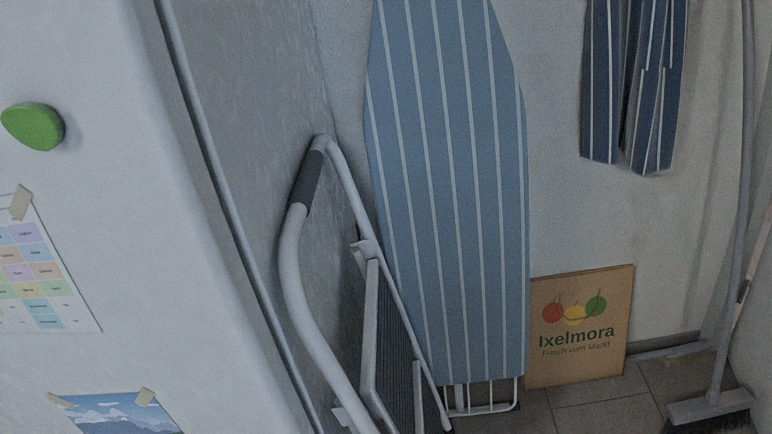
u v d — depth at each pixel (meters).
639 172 0.880
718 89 0.898
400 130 0.878
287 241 0.476
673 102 0.813
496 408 1.252
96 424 0.481
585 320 1.215
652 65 0.762
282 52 0.593
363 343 0.678
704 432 1.020
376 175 0.920
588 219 1.087
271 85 0.532
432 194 0.934
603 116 0.881
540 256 1.147
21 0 0.239
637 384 1.243
